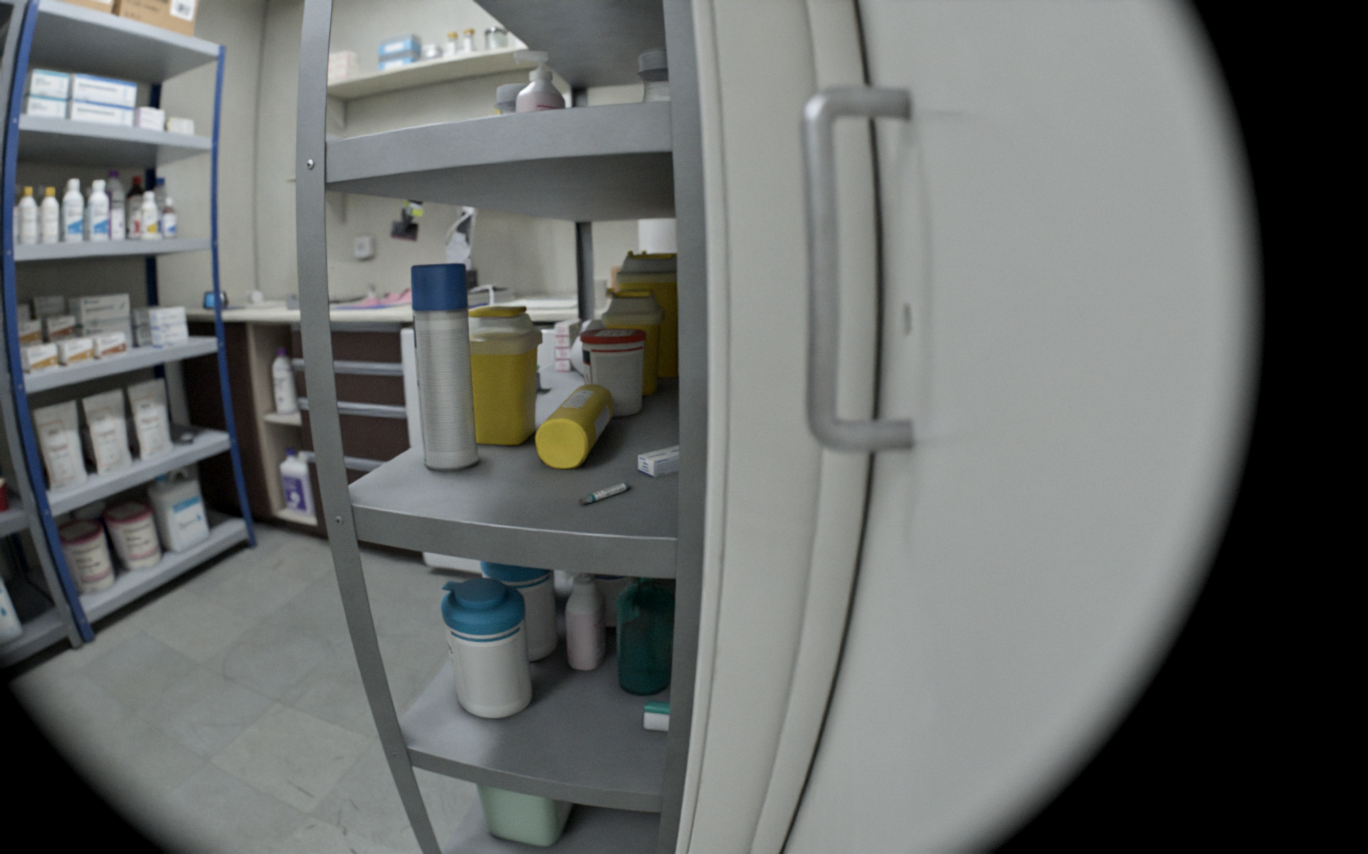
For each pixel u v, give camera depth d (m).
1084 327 0.096
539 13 1.036
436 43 2.396
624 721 0.677
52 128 1.195
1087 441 0.092
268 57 2.625
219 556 1.912
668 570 0.505
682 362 0.485
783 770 0.324
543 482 0.651
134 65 1.717
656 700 0.719
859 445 0.236
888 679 0.210
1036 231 0.119
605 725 0.671
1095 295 0.091
